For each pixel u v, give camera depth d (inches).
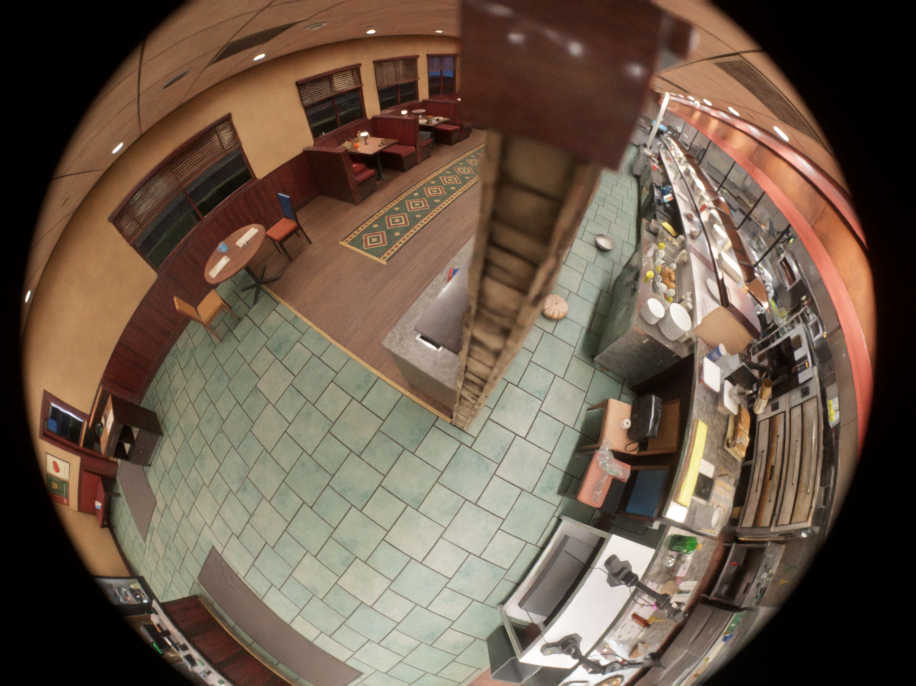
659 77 59.55
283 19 16.03
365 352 104.20
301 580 59.07
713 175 180.25
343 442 87.17
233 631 32.15
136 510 49.14
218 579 48.63
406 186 162.91
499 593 60.77
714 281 70.03
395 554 68.55
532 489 79.65
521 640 43.38
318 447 85.75
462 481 81.68
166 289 88.45
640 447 73.38
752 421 73.48
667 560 33.72
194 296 110.10
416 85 162.23
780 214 53.22
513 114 7.63
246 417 89.04
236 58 27.50
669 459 54.44
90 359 40.98
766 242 102.10
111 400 47.65
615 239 141.55
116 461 58.03
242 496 72.72
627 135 5.80
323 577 61.25
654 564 35.67
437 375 62.53
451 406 84.98
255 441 84.60
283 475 79.40
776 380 33.01
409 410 93.47
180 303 79.48
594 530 51.07
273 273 126.66
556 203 11.29
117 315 58.36
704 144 185.63
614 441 69.39
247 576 54.46
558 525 72.49
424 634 51.45
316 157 129.74
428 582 63.52
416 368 68.79
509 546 69.94
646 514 47.09
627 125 5.49
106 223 33.57
